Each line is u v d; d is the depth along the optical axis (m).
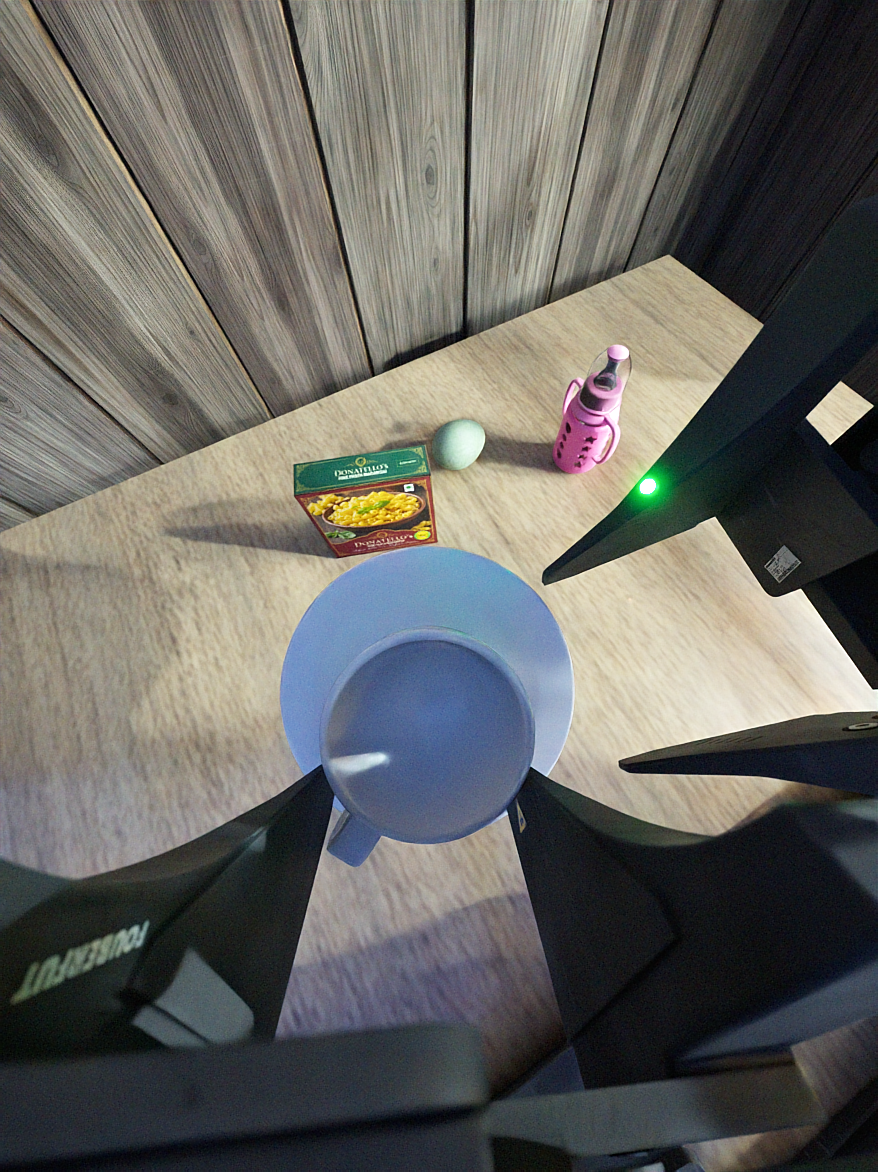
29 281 0.368
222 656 0.415
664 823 0.347
